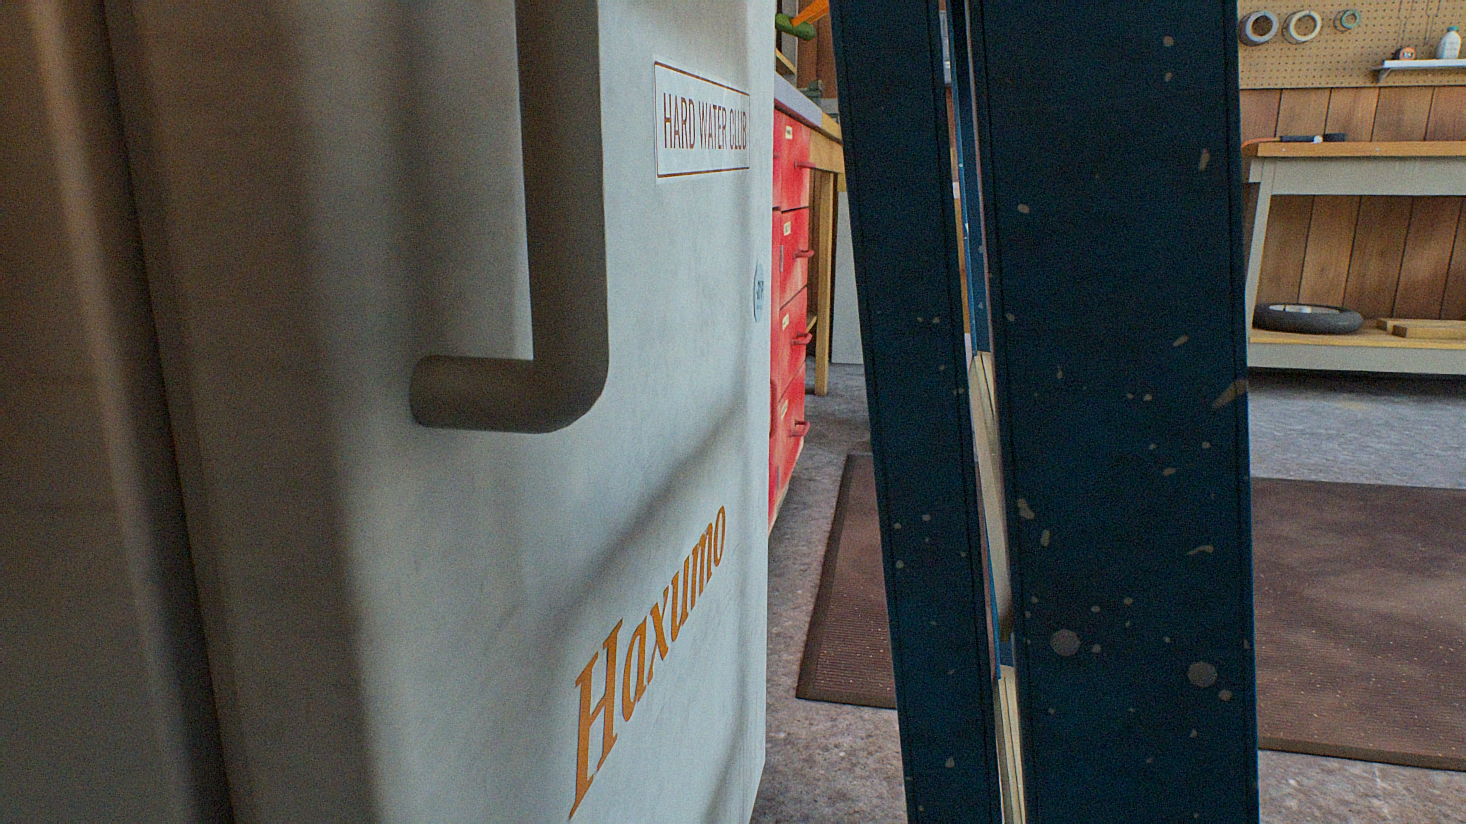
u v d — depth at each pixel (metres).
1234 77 0.268
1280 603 1.624
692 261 0.575
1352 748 1.205
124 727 0.271
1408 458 2.507
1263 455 2.533
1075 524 0.303
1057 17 0.276
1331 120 3.395
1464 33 3.223
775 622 1.562
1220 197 0.274
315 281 0.222
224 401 0.235
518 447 0.326
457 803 0.293
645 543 0.500
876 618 1.565
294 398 0.231
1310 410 3.042
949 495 0.315
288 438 0.234
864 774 1.159
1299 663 1.420
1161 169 0.277
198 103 0.216
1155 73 0.272
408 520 0.255
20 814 0.290
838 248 3.806
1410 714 1.283
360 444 0.235
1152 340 0.287
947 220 0.298
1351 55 3.309
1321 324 3.129
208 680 0.281
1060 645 0.310
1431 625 1.543
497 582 0.315
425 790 0.272
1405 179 2.902
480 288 0.291
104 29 0.234
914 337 0.308
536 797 0.360
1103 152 0.280
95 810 0.283
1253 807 0.306
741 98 0.707
